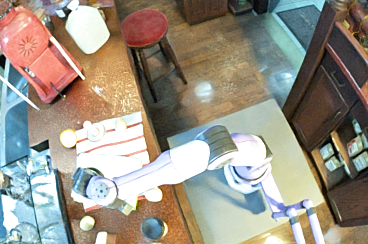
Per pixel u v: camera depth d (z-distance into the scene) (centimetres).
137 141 83.4
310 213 47.4
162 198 75.1
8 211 96.2
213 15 234.0
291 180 78.1
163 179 40.1
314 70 120.0
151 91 193.8
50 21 113.1
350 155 122.2
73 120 90.4
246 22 231.5
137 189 39.5
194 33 232.9
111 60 99.3
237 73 209.0
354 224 119.6
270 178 71.0
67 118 91.2
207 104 201.1
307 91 138.2
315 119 141.2
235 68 211.3
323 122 132.6
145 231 61.7
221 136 41.1
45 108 94.9
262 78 204.2
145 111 89.6
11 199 104.9
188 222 167.3
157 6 256.7
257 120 88.1
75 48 106.0
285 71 204.2
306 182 76.9
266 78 203.7
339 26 84.1
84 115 90.6
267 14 232.8
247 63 211.9
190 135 89.2
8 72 139.8
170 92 209.8
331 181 152.9
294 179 78.1
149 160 80.4
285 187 77.5
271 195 69.0
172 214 72.8
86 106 92.0
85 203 77.0
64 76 94.9
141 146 82.5
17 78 150.4
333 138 130.3
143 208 74.5
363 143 119.1
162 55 226.8
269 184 70.4
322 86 121.0
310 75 123.8
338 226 148.5
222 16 238.4
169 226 71.4
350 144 121.5
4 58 210.0
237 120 89.2
